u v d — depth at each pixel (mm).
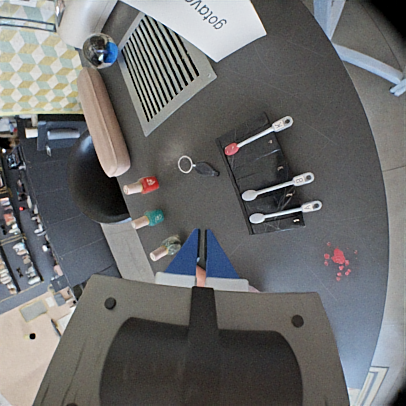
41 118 809
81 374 50
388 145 411
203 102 222
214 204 268
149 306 75
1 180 1961
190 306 74
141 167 368
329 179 149
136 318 65
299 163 167
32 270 2106
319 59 112
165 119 280
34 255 2317
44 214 2191
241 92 182
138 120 327
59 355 55
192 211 305
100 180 908
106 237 2819
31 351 1912
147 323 61
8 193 1996
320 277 180
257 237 232
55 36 410
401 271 451
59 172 2431
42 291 2280
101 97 346
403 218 425
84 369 52
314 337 54
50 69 543
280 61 139
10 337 1775
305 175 155
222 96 201
